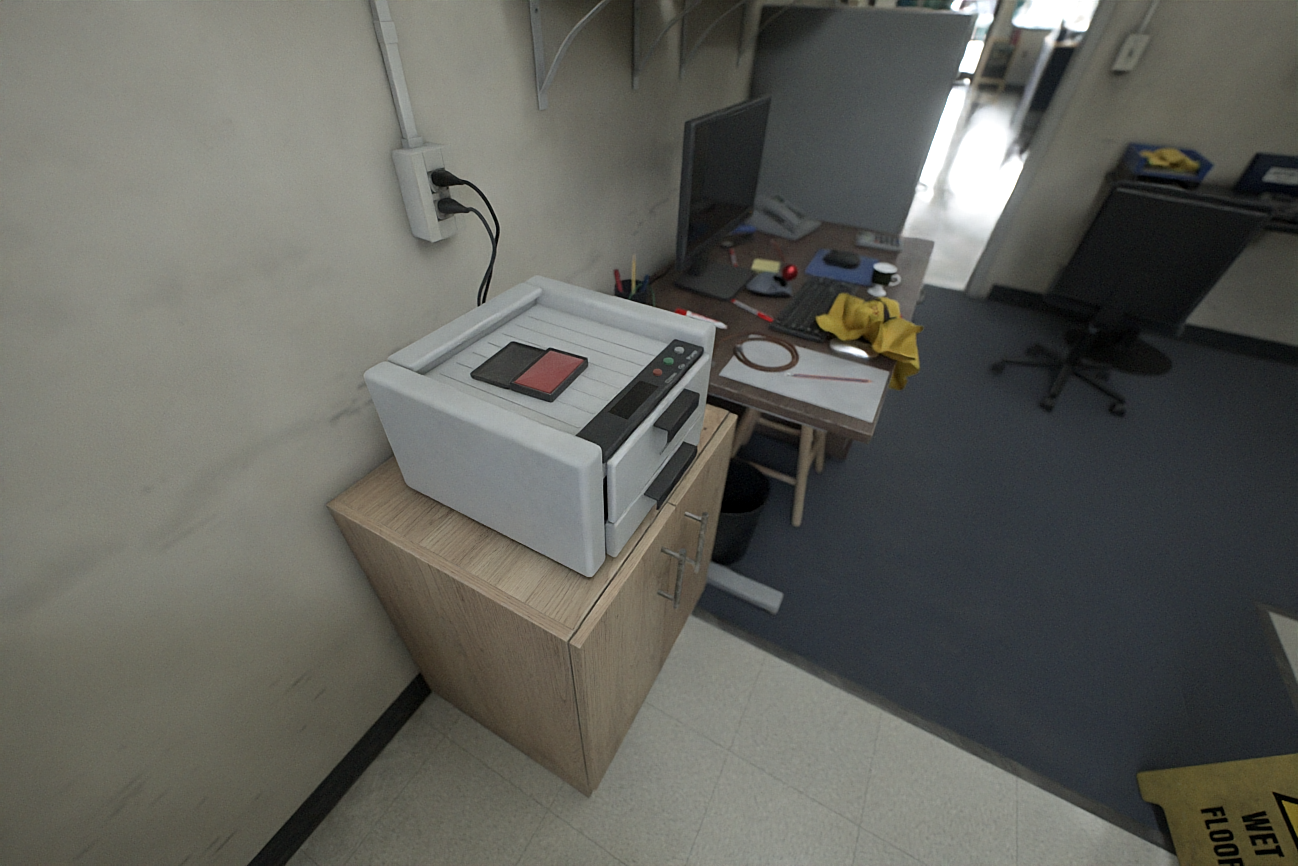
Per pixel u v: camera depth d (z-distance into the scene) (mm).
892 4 2509
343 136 674
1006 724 1283
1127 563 1667
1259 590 1603
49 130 456
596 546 705
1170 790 1125
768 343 1203
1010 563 1654
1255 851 954
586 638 681
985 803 1155
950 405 2295
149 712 706
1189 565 1668
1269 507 1875
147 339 566
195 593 706
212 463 668
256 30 559
